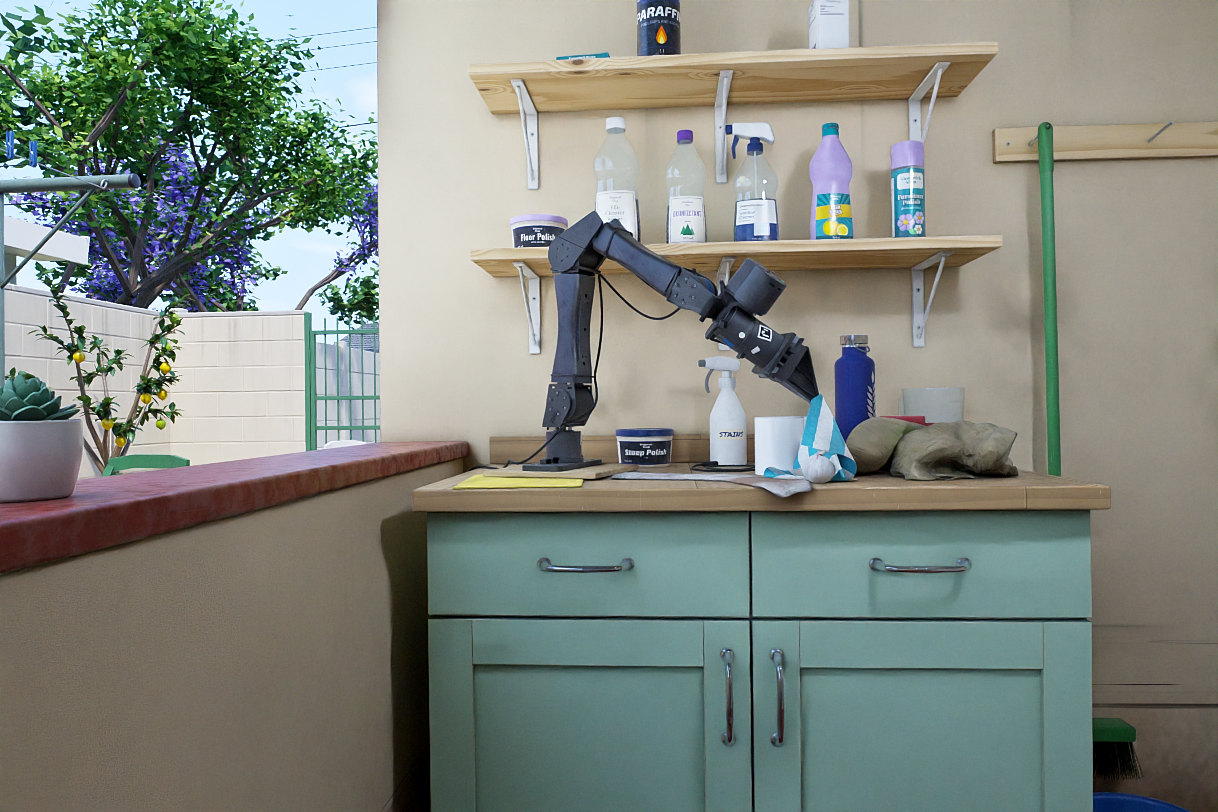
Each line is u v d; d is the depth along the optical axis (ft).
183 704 2.438
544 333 5.809
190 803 2.463
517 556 4.086
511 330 5.827
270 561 2.991
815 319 5.667
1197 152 5.417
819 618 4.031
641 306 5.758
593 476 4.342
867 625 3.957
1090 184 5.532
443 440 5.860
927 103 5.616
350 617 3.734
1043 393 5.550
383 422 5.894
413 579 4.663
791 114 5.685
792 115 5.685
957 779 3.946
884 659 3.950
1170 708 5.477
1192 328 5.478
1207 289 5.472
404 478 4.530
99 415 15.178
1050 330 5.224
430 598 4.118
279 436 20.463
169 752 2.364
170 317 16.836
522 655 4.083
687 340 5.733
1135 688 5.495
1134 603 5.498
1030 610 3.899
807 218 5.674
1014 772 3.926
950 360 5.597
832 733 3.992
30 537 1.809
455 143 5.863
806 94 5.519
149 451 19.848
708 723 4.011
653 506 3.922
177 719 2.406
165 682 2.352
